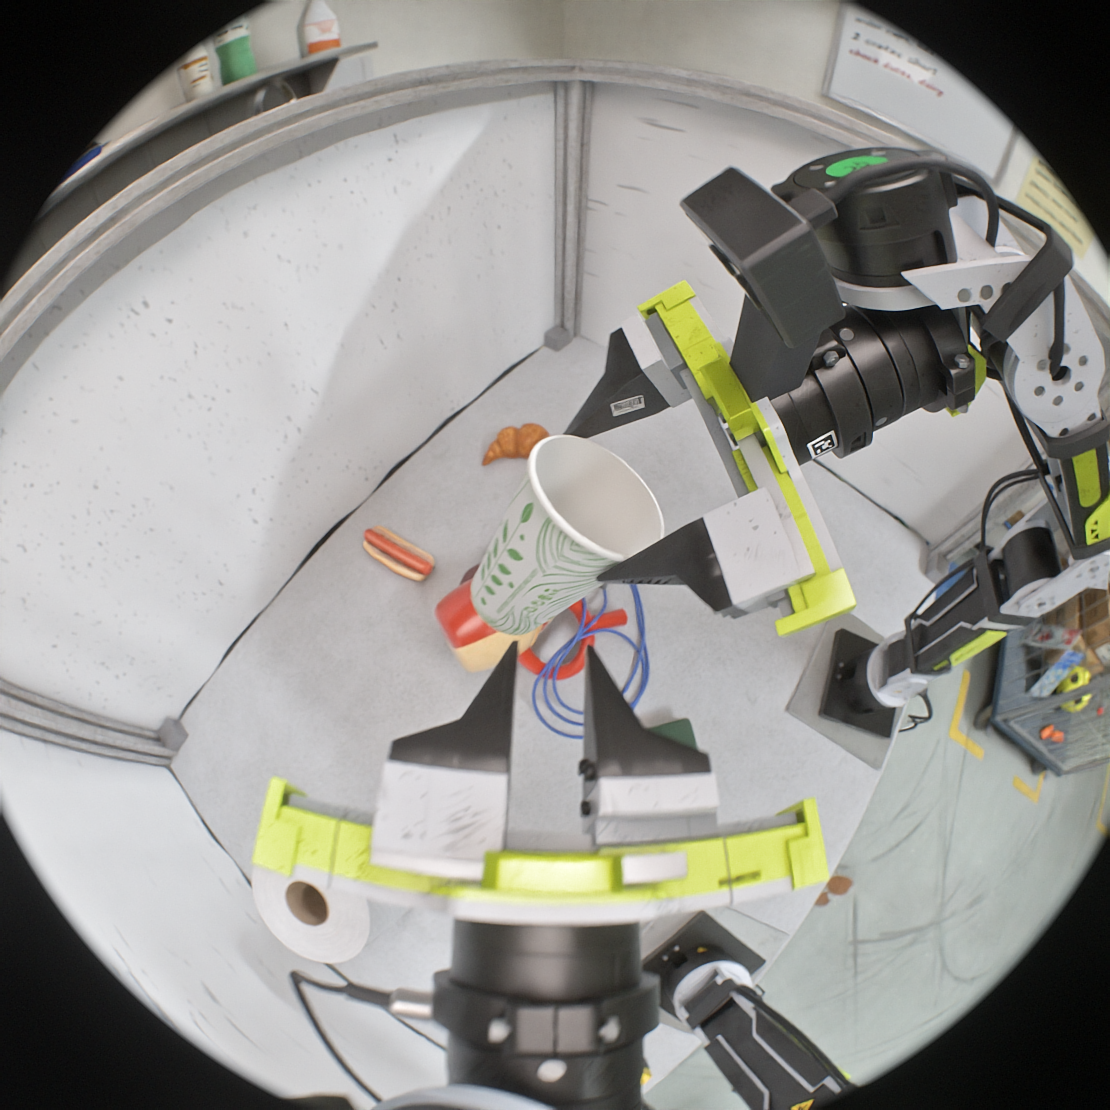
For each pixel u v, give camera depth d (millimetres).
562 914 82
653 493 715
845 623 601
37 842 123
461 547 665
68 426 219
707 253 587
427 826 103
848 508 711
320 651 583
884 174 73
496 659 490
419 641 597
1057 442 106
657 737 134
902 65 392
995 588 248
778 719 546
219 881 354
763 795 497
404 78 249
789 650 592
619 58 885
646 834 115
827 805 481
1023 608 213
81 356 201
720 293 633
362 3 388
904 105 510
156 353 280
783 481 161
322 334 457
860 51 439
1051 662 1012
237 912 330
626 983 74
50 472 217
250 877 409
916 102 473
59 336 168
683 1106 516
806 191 90
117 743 357
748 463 162
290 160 267
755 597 152
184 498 395
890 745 514
